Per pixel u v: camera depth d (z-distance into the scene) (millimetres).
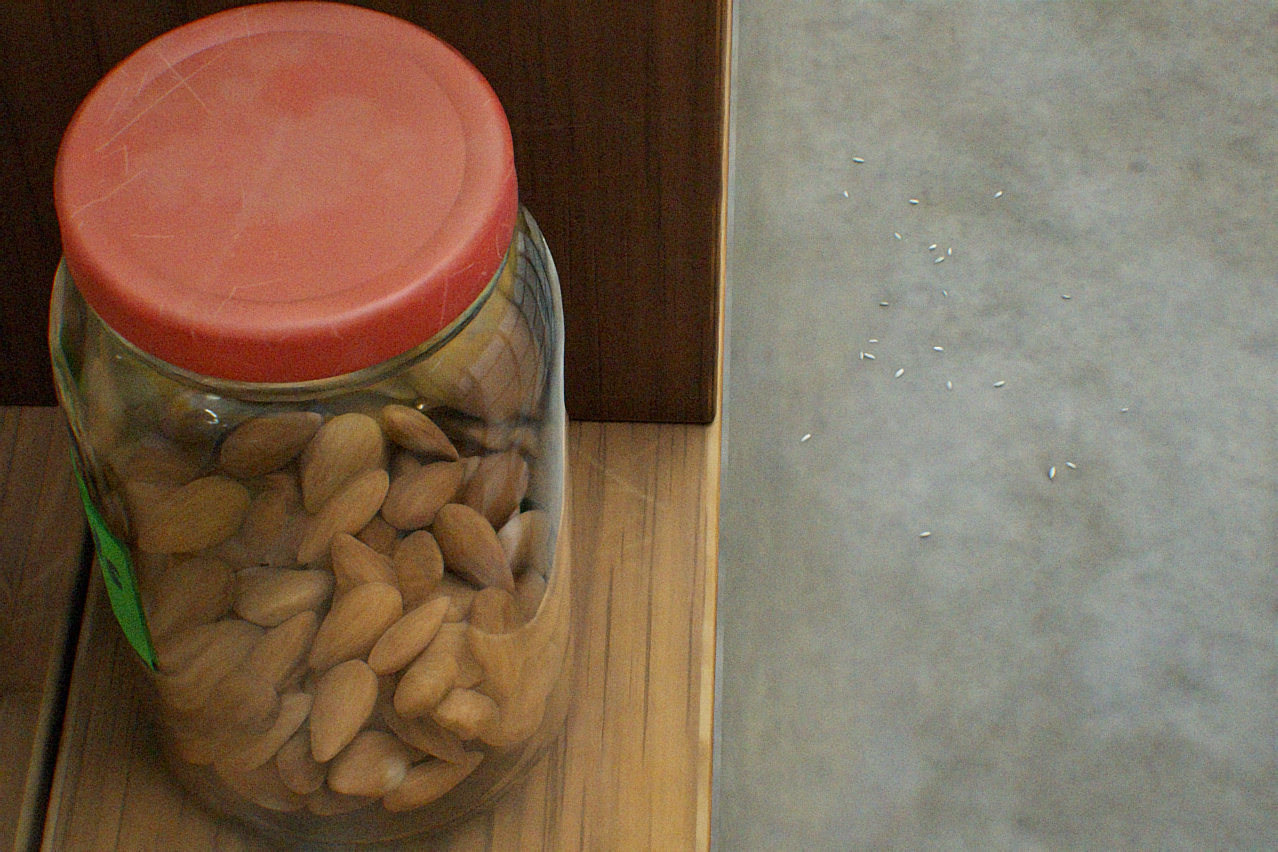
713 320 621
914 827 1555
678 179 585
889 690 1606
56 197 481
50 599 623
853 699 1602
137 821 591
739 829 1554
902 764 1578
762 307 1769
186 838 589
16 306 625
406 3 549
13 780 597
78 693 609
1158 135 1853
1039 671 1613
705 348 629
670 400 644
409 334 472
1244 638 1626
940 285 1779
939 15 1917
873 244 1799
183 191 481
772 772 1575
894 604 1640
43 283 619
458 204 479
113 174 483
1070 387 1732
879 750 1583
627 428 650
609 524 635
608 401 645
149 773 598
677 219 595
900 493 1686
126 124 490
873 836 1551
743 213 1814
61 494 640
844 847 1548
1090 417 1718
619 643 616
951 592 1645
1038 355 1746
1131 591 1645
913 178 1831
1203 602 1640
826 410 1722
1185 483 1690
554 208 594
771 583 1648
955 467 1697
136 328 471
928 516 1676
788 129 1856
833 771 1575
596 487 641
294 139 488
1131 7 1921
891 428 1714
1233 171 1834
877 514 1677
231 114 491
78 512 637
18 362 641
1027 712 1597
